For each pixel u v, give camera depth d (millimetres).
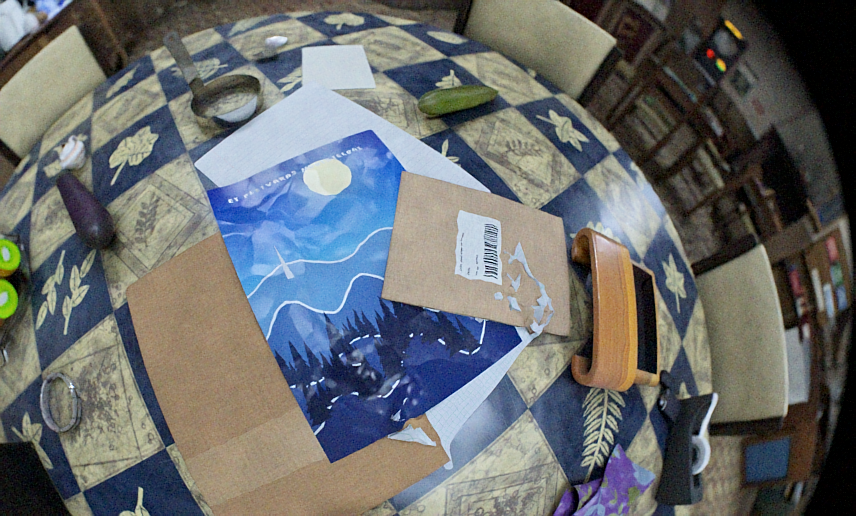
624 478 185
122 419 218
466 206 283
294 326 236
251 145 311
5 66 383
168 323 244
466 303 252
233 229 268
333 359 234
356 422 221
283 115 327
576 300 261
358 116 327
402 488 206
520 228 279
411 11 1856
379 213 282
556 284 261
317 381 230
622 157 343
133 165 308
